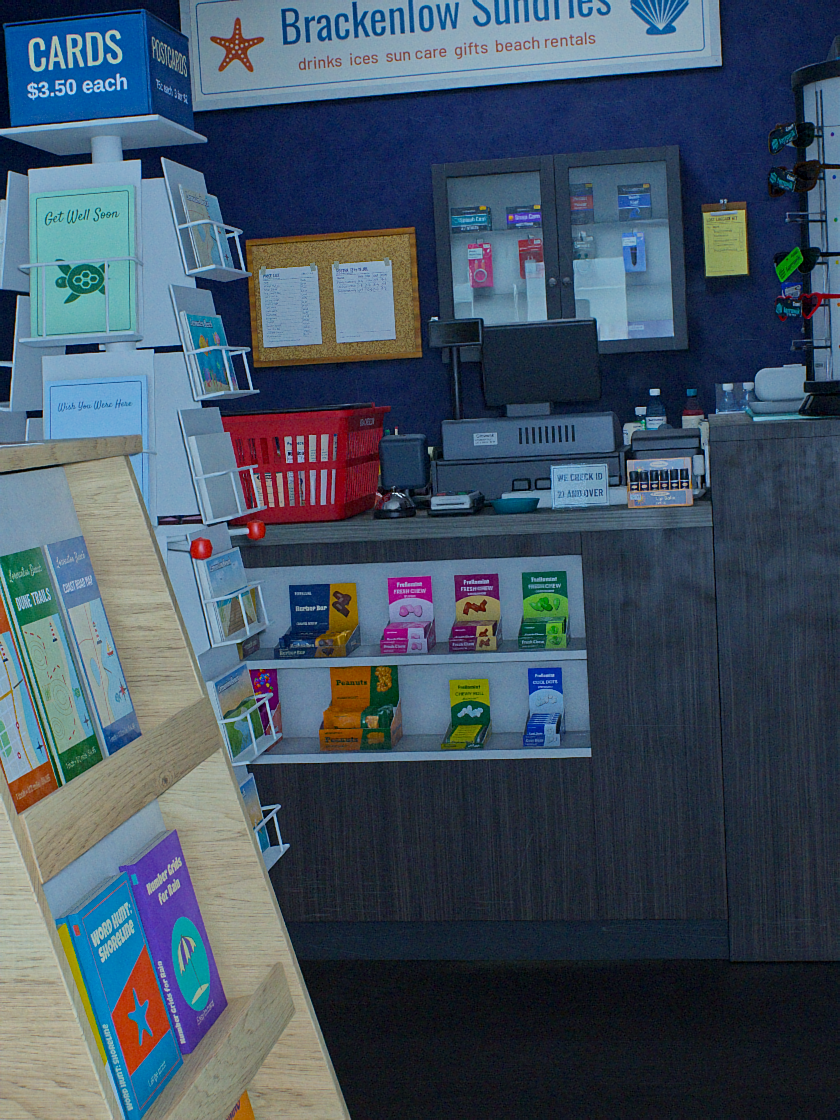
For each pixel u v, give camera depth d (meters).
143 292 2.209
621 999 3.230
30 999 1.325
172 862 1.785
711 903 3.360
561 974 3.388
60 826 1.389
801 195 3.360
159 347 6.255
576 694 3.538
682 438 3.529
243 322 6.194
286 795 3.481
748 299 5.891
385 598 3.583
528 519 3.320
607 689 3.349
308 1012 1.843
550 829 3.398
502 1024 3.139
